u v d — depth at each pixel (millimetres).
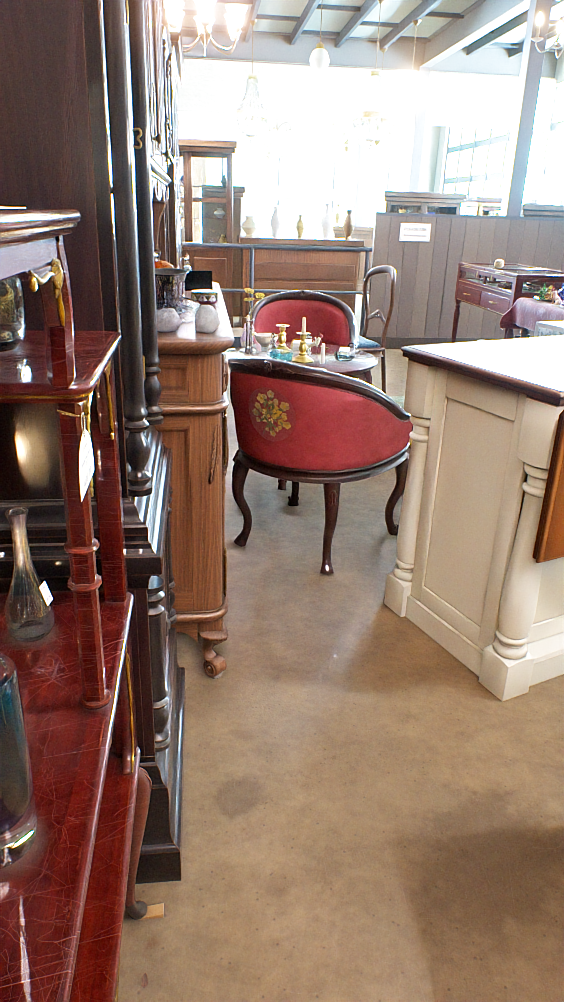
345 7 7750
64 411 710
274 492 3441
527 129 6520
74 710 848
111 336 944
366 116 7241
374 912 1391
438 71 9386
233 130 13770
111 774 1164
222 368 1766
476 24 7608
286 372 2358
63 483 742
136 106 1337
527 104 6438
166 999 1226
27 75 935
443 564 2217
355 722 1907
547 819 1619
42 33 919
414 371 2139
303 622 2363
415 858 1510
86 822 695
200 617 1958
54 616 1039
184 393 1723
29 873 640
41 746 790
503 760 1791
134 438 1154
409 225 6714
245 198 14271
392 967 1290
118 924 922
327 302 4460
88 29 923
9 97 942
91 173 988
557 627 2179
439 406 2105
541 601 2107
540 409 1719
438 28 8563
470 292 5760
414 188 9916
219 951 1308
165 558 1674
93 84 947
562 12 7733
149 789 1261
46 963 565
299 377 2355
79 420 718
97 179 992
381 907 1401
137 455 1158
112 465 996
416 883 1454
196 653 2180
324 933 1347
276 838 1547
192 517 1854
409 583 2377
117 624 1024
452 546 2164
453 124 9658
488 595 2036
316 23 8517
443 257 6871
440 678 2100
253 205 14339
